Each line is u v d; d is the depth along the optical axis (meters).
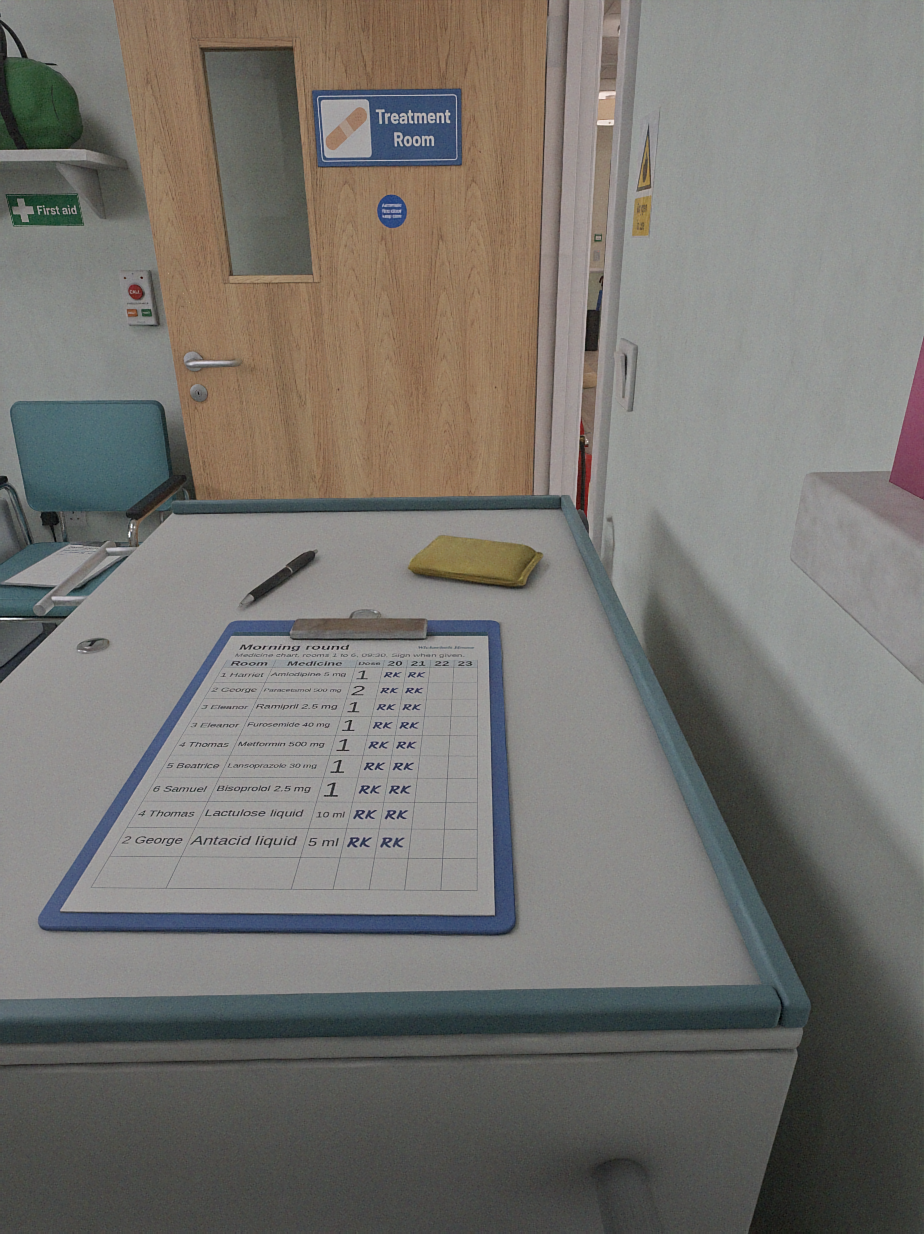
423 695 0.547
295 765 0.476
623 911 0.375
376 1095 0.333
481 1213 0.374
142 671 0.591
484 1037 0.318
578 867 0.402
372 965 0.349
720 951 0.353
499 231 2.008
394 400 2.193
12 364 2.346
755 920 0.350
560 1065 0.325
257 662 0.593
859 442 0.468
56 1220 0.371
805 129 0.532
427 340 2.123
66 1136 0.342
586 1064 0.325
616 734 0.509
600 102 7.527
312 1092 0.331
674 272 0.847
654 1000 0.314
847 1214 0.498
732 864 0.382
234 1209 0.369
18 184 2.137
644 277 0.977
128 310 2.257
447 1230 0.380
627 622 0.623
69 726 0.524
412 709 0.531
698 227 0.763
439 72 1.855
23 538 2.592
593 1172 0.360
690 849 0.413
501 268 2.046
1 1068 0.323
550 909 0.377
